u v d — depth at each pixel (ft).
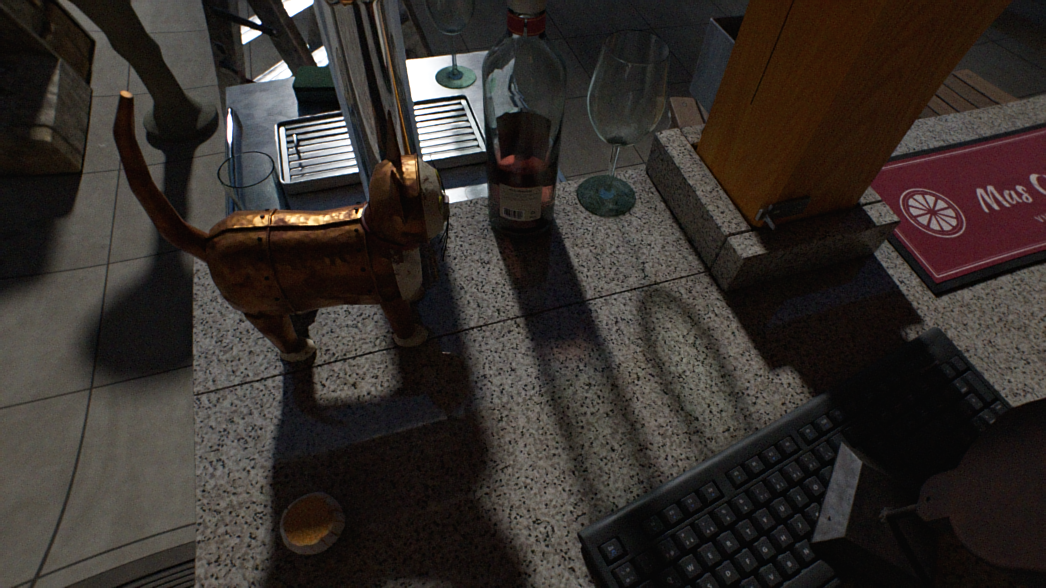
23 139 5.735
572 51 8.219
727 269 1.925
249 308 1.447
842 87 1.446
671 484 1.518
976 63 9.066
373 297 1.530
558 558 1.443
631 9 9.092
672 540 1.448
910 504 1.484
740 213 1.964
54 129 5.951
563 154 6.885
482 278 1.946
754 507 1.503
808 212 1.941
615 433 1.653
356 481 1.515
